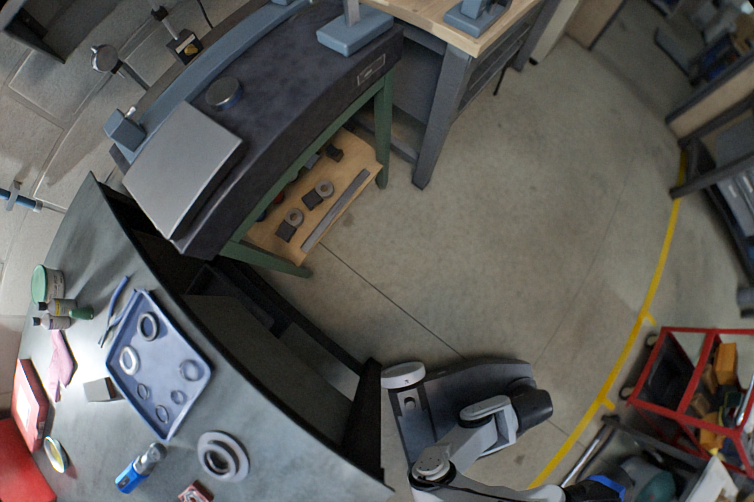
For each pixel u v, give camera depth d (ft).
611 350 3.998
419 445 3.281
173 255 3.264
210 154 1.285
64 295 1.306
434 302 4.197
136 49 1.281
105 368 1.171
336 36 1.431
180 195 1.254
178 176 1.271
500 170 4.516
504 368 3.494
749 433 1.132
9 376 1.180
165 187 1.264
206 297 2.332
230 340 2.033
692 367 3.370
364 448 1.492
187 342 1.213
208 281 3.580
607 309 4.118
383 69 1.806
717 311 3.987
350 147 3.625
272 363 2.250
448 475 2.041
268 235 3.455
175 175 1.273
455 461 2.407
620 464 3.346
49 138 1.048
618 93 4.883
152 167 1.287
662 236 4.312
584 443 3.731
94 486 1.060
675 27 5.870
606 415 3.798
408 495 3.695
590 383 3.920
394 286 4.241
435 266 4.279
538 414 2.806
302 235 3.449
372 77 1.778
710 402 2.282
